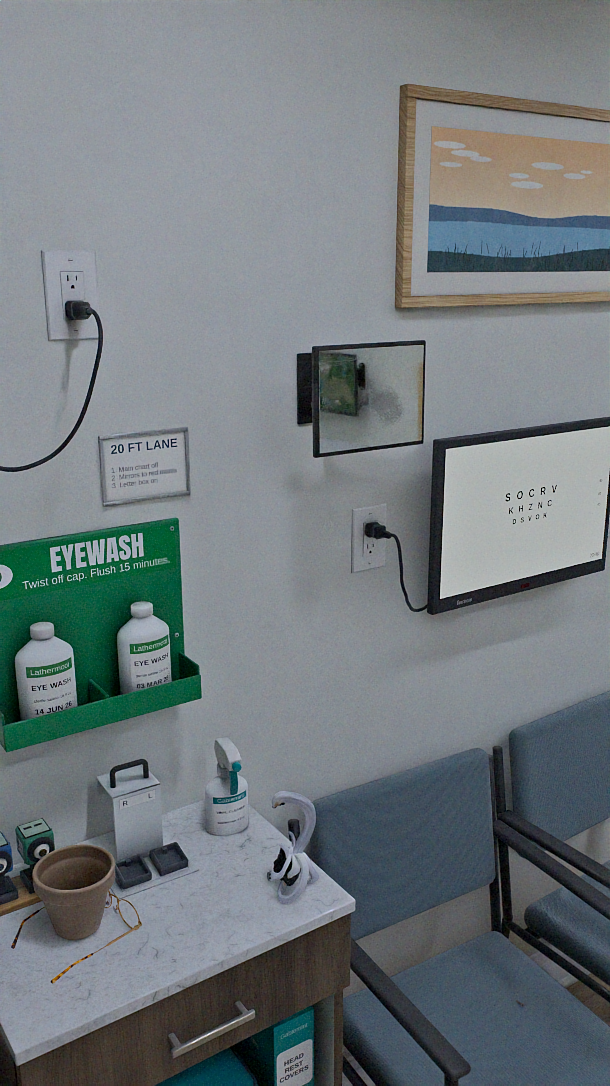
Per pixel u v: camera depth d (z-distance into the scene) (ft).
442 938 7.113
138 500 4.824
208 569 5.181
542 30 5.604
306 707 5.816
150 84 4.383
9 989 4.069
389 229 5.324
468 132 5.408
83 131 4.264
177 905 4.599
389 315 5.466
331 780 6.081
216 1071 4.923
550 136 5.765
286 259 5.000
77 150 4.268
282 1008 4.552
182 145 4.536
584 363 6.496
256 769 5.708
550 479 6.244
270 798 5.825
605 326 6.527
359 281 5.293
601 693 7.521
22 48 4.043
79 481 4.643
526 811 6.667
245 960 4.314
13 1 3.982
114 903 4.615
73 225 4.336
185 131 4.528
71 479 4.617
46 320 4.368
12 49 4.022
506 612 6.652
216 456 5.042
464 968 6.194
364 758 6.202
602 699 7.109
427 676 6.354
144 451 4.793
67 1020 3.899
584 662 7.299
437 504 5.728
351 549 5.718
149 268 4.588
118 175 4.398
